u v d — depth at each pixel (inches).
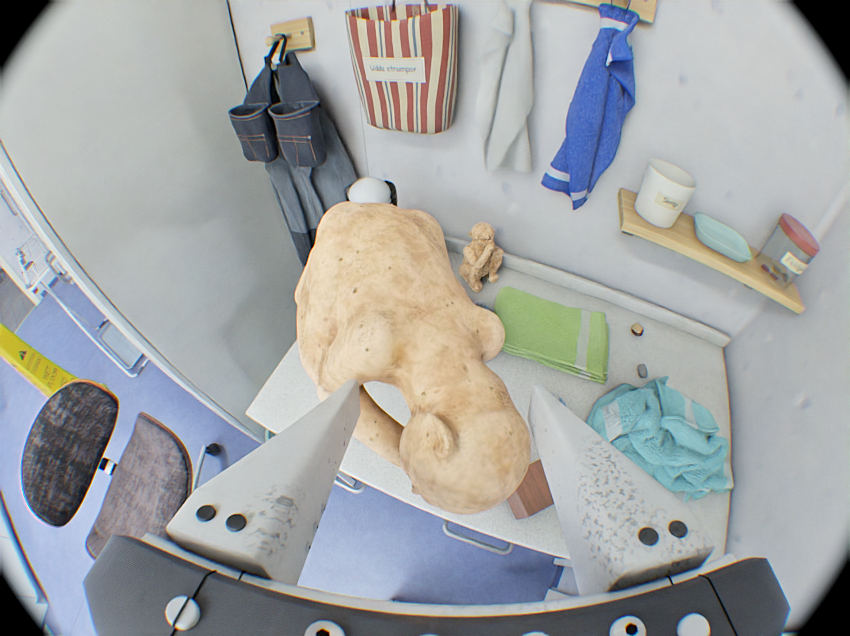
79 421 27.36
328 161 27.47
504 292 26.47
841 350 9.39
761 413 16.14
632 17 10.34
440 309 4.88
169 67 16.72
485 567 41.64
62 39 7.57
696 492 16.18
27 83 7.02
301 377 23.18
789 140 10.35
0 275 95.66
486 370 4.55
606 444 2.97
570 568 36.73
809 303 13.17
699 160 15.43
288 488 2.44
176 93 18.63
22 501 35.69
